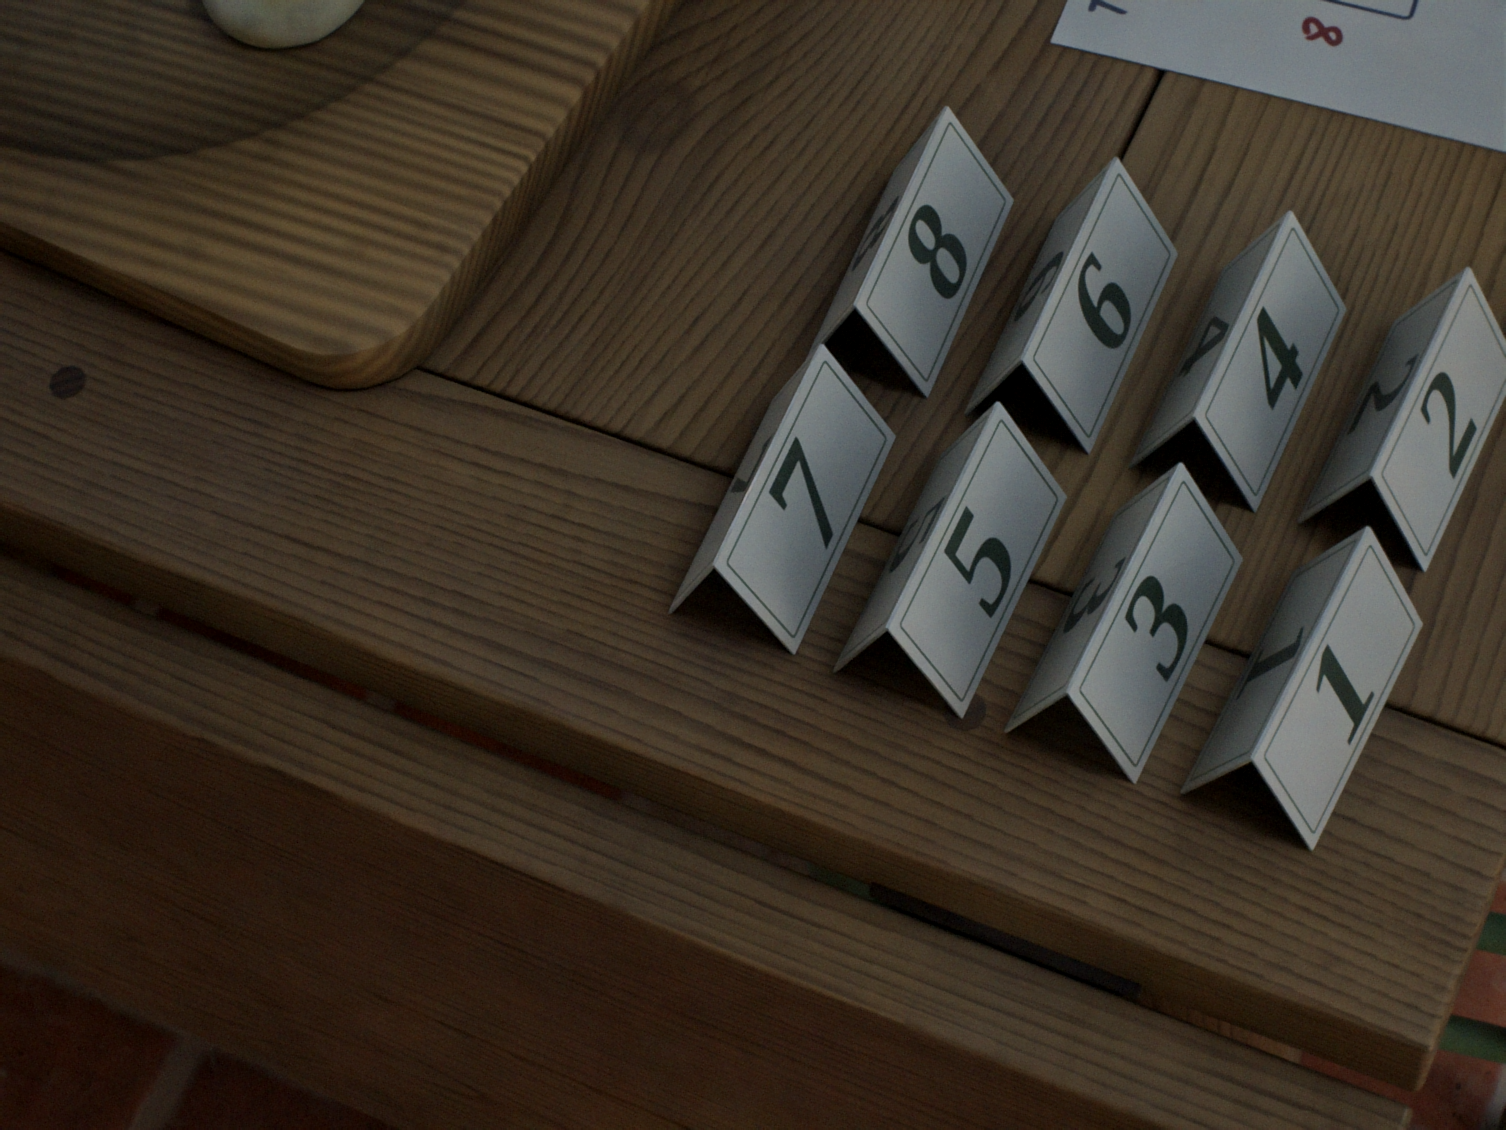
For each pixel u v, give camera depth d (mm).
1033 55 866
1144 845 730
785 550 765
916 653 737
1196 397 757
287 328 821
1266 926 714
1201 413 750
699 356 823
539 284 843
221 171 854
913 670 763
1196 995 728
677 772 759
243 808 859
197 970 1086
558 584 790
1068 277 779
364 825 815
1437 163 828
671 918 771
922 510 773
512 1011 918
